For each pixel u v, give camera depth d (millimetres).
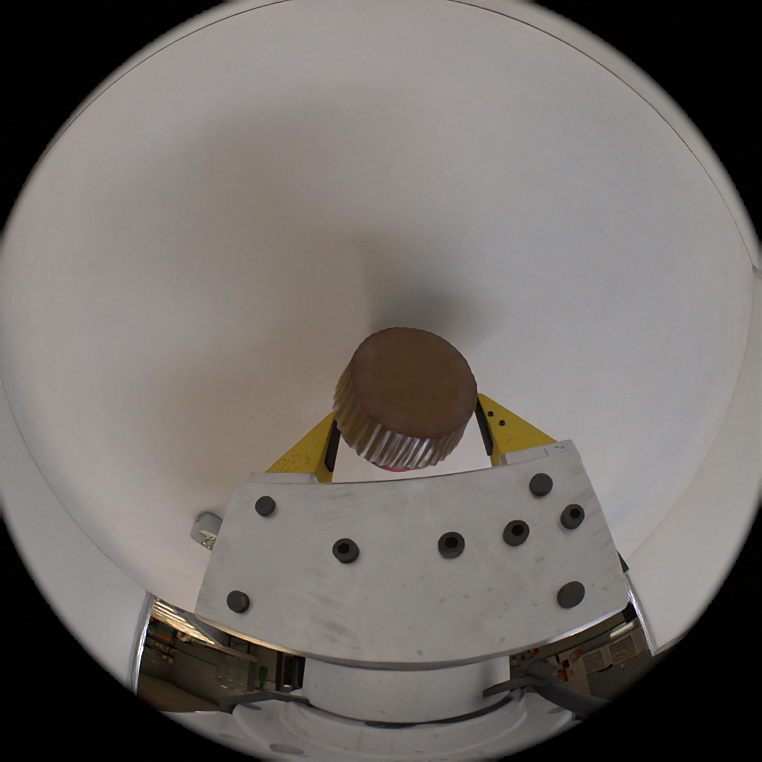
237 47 54
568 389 172
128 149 75
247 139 95
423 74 81
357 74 81
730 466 212
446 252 131
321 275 133
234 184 107
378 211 120
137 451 181
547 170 107
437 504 59
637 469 243
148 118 67
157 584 402
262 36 52
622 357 163
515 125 95
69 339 127
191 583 337
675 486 338
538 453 81
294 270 131
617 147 88
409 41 66
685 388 191
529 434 93
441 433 99
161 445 177
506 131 98
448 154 107
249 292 134
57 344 126
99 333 131
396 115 96
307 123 95
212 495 203
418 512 58
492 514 53
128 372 147
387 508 61
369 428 103
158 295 128
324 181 112
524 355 158
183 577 326
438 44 67
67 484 226
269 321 142
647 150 80
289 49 64
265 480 96
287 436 175
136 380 151
